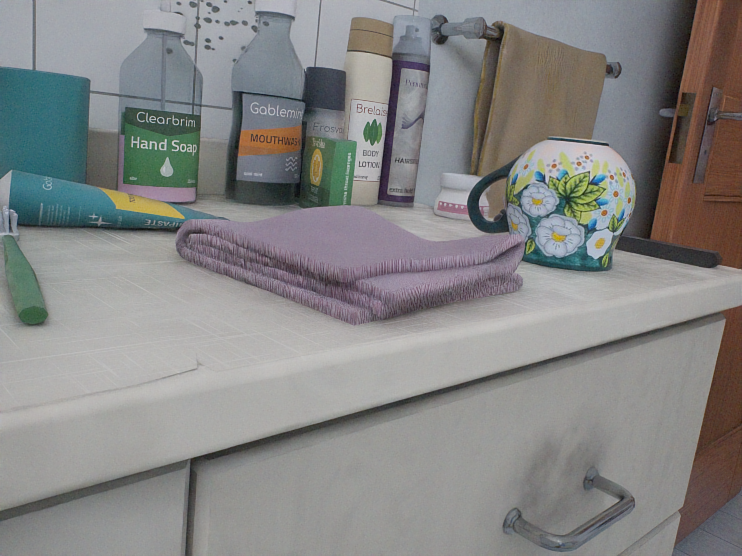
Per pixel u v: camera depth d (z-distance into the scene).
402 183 0.796
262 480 0.259
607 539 0.522
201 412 0.217
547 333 0.358
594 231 0.484
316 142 0.641
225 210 0.607
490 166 0.923
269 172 0.661
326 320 0.294
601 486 0.460
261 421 0.235
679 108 1.133
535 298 0.386
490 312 0.341
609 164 0.480
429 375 0.296
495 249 0.376
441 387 0.305
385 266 0.313
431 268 0.339
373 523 0.314
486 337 0.319
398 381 0.282
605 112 1.248
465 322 0.317
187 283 0.331
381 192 0.802
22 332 0.237
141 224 0.451
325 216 0.433
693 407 0.591
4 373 0.200
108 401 0.195
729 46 1.153
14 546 0.198
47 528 0.203
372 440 0.299
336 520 0.295
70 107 0.503
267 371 0.233
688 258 0.591
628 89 1.287
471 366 0.316
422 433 0.324
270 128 0.653
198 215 0.470
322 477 0.282
